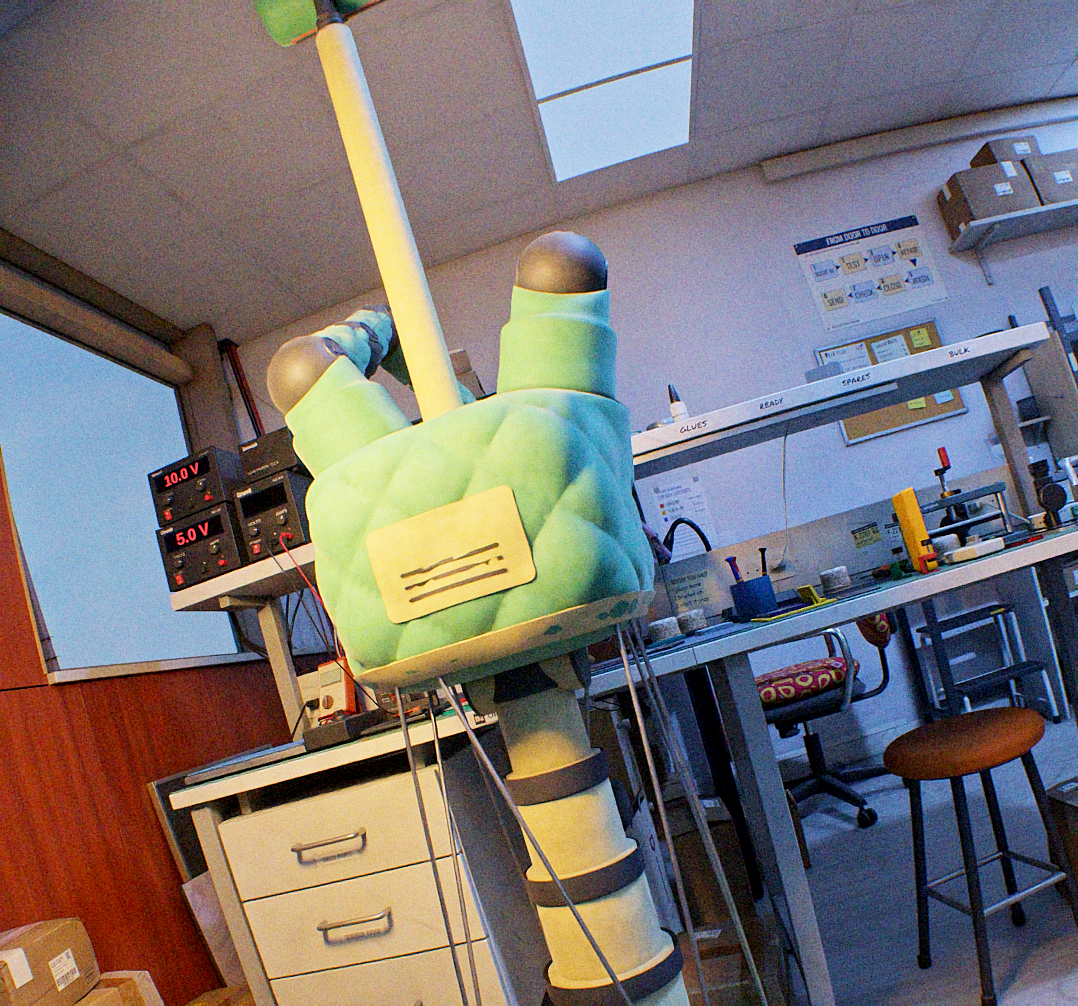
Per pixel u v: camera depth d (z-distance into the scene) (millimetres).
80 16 1554
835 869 2195
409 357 966
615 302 3418
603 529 834
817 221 3258
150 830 2015
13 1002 1051
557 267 940
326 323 3631
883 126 3109
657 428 1555
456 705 874
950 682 2832
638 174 3170
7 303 2276
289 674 1917
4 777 1572
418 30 2014
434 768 1340
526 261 957
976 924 1269
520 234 3452
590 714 1939
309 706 1908
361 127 959
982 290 3151
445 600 838
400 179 2772
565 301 941
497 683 967
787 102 2811
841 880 2099
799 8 2230
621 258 3405
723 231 3328
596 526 827
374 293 3589
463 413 844
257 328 3600
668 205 3361
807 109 2885
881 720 3305
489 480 826
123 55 1740
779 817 1250
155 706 2200
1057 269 3084
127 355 2936
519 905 1581
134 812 1974
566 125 2682
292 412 1044
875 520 1726
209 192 2478
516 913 1542
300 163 2491
